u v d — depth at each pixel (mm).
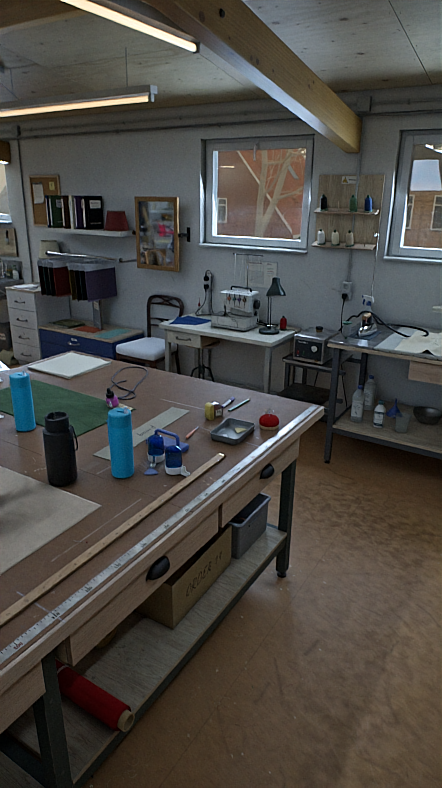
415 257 3756
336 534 2950
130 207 4873
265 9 2595
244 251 4382
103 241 5167
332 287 4070
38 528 1456
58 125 5045
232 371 4799
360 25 2658
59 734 1336
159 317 5069
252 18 2253
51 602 1194
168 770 1720
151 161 4607
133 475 1741
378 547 2844
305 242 4134
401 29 2653
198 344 4259
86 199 4823
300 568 2676
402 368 3963
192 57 3282
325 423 4390
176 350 4937
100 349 4970
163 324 4362
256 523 2398
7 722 1113
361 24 2646
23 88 4221
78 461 1826
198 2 1941
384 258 3751
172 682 2037
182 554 1611
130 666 1780
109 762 1742
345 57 3055
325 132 3254
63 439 1613
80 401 2342
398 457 3832
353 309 4032
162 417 2189
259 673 2081
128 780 1688
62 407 2274
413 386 3958
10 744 1535
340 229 3892
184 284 4802
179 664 1838
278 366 4528
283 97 2701
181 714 1910
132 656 1819
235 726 1869
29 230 5680
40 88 4182
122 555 1355
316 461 3760
